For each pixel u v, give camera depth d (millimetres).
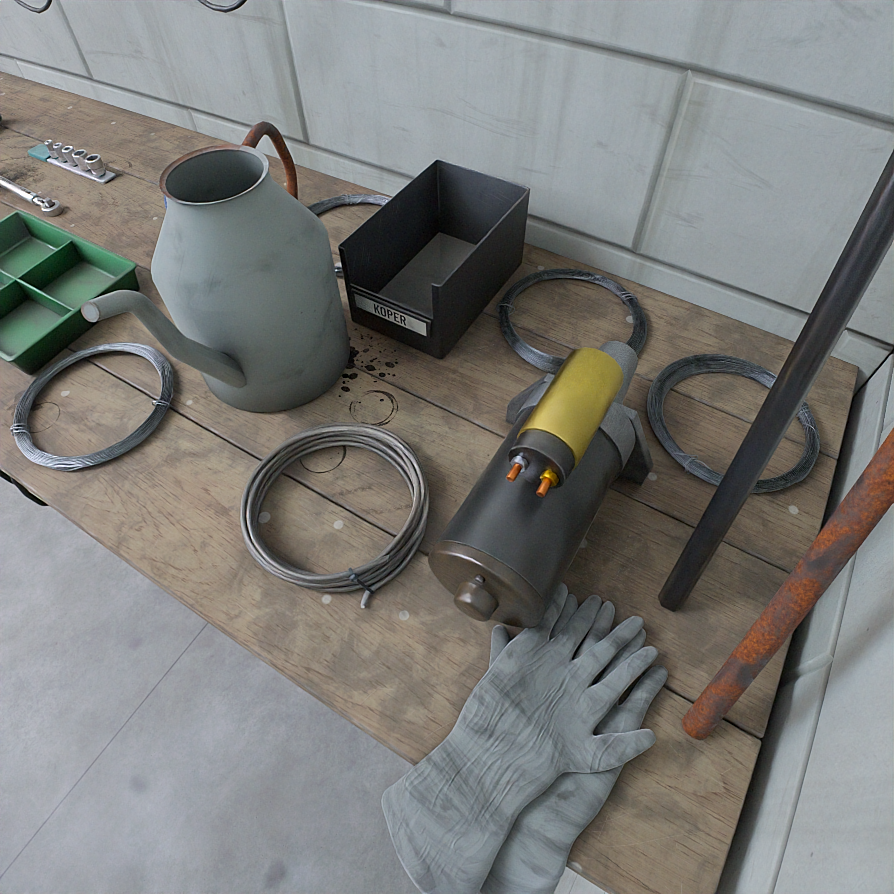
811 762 448
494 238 741
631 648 539
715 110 637
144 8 964
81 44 1119
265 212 568
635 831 469
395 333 776
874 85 542
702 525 513
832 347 403
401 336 774
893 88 535
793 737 500
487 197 823
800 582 400
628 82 664
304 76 901
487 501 523
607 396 515
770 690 530
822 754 438
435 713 524
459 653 555
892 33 505
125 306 457
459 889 486
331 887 1261
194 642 1577
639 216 781
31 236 934
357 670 546
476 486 556
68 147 1035
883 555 499
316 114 946
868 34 516
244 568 605
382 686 538
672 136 685
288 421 714
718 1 561
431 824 485
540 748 478
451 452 686
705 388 738
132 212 972
